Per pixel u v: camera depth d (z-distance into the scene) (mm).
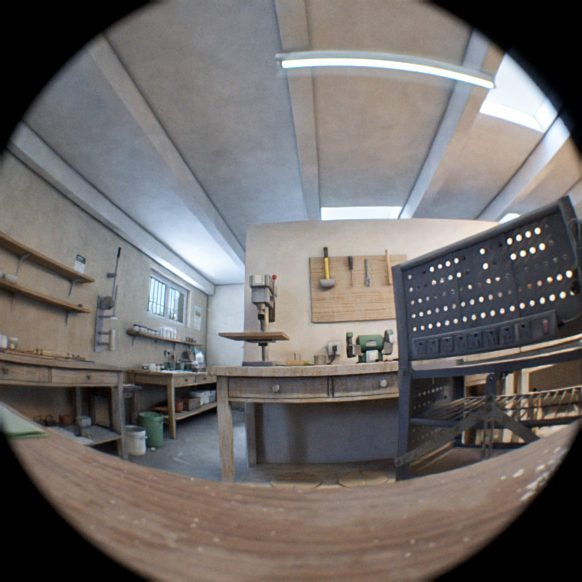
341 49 1173
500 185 2283
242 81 1419
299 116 1527
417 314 835
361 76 1368
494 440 1514
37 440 192
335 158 2226
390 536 116
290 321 2076
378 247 2137
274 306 1978
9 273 1372
